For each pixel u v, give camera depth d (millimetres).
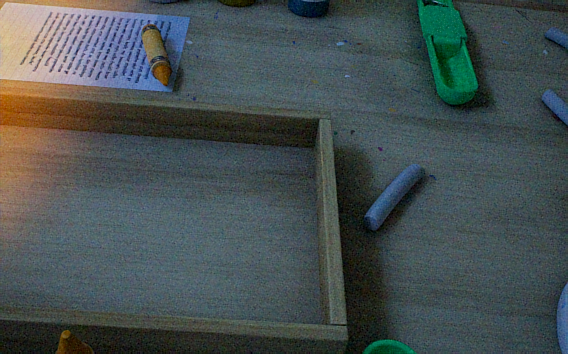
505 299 368
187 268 357
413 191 431
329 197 369
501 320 356
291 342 299
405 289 367
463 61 542
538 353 342
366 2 639
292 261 367
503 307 364
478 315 358
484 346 342
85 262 353
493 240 403
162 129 437
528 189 444
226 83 509
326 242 343
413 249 391
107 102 421
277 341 299
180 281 349
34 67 501
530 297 371
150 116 428
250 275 357
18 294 333
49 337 299
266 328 298
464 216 417
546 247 403
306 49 560
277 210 398
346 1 637
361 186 430
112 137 436
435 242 397
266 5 615
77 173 406
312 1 591
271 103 494
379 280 370
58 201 386
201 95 493
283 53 551
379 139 471
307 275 361
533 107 522
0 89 419
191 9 596
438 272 379
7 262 348
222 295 345
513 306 365
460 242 399
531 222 419
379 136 474
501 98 528
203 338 298
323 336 298
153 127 435
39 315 292
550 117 514
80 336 298
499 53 585
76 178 403
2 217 373
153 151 429
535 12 657
